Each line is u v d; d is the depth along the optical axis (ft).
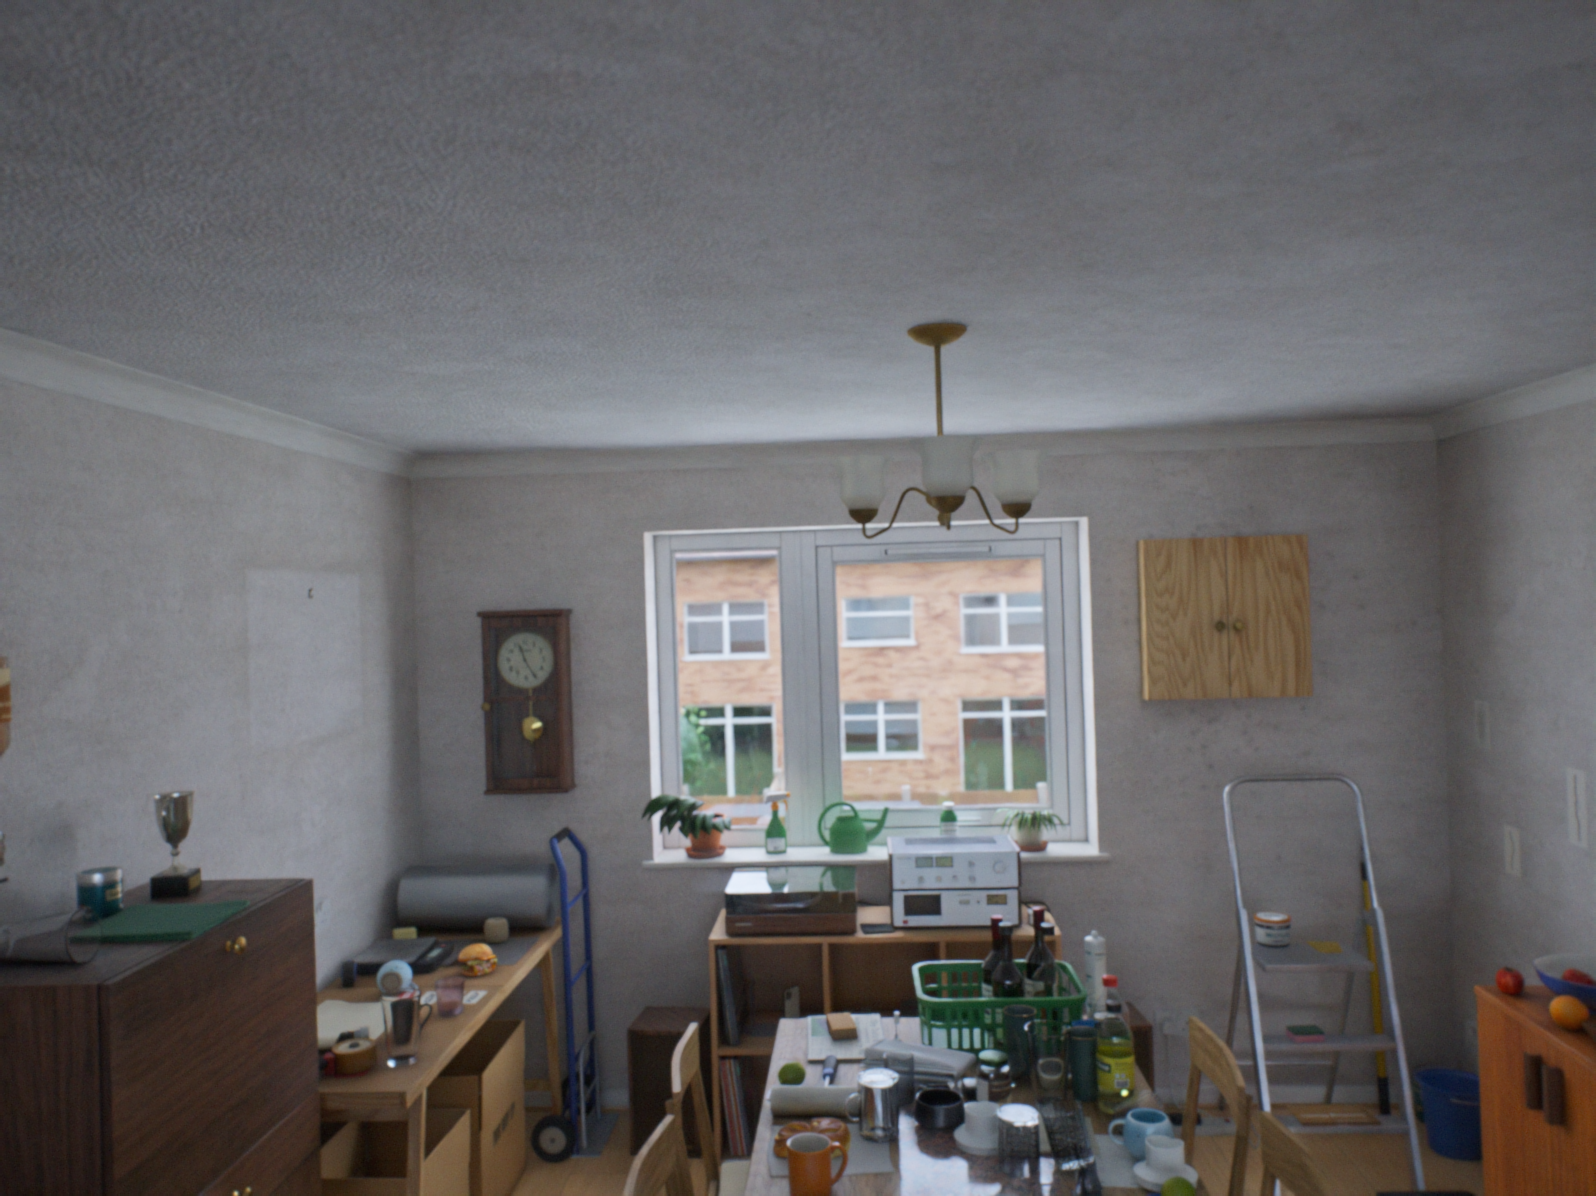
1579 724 11.349
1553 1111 9.214
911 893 13.128
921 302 7.489
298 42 3.814
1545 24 3.970
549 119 4.473
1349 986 13.134
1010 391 11.008
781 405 11.408
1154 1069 14.185
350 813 12.721
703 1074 13.449
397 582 14.172
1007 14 3.766
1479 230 6.321
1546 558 11.806
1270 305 7.883
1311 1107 12.322
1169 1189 7.004
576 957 14.593
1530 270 7.200
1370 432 13.982
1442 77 4.360
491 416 11.546
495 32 3.782
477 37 3.812
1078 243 6.307
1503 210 5.987
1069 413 12.540
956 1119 8.130
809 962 14.178
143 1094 6.901
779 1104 8.422
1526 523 12.141
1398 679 14.013
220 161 4.802
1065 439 14.149
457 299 7.071
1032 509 14.260
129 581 9.054
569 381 9.823
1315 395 11.846
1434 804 13.991
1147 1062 12.990
